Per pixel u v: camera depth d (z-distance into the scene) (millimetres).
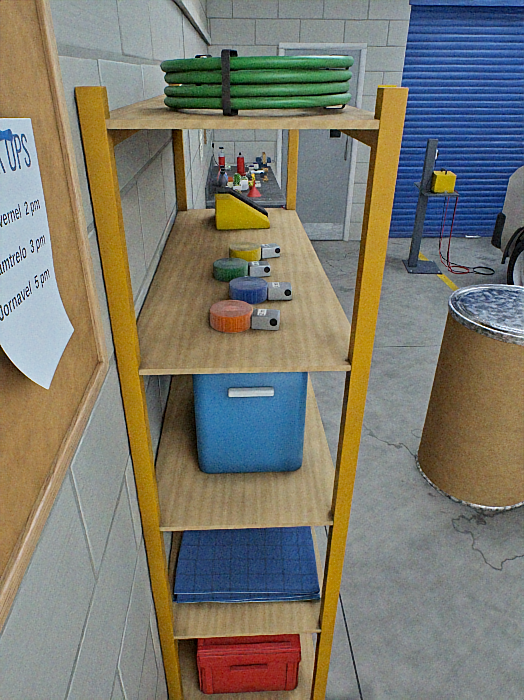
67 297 572
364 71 5171
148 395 1192
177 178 1827
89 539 696
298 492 1164
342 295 4568
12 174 412
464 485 2311
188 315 1072
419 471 2544
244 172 4937
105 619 772
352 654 1743
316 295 1172
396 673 1688
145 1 1261
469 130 5646
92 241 739
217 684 1489
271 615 1320
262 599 1348
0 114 414
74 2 676
